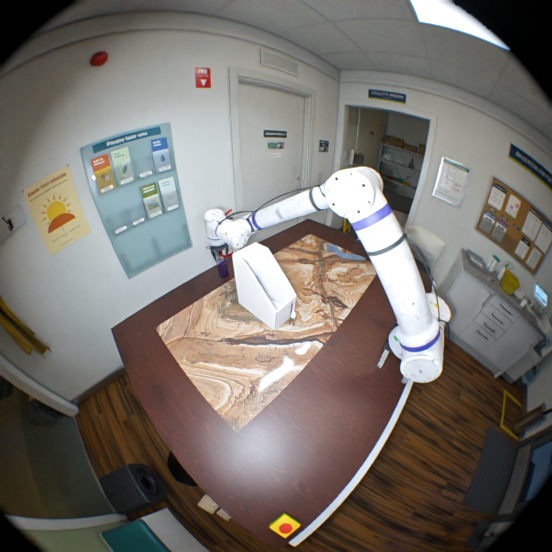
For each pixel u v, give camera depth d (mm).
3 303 405
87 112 419
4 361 432
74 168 553
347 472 432
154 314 975
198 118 870
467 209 1141
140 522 336
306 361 783
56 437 752
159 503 654
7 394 738
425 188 1419
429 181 1343
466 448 660
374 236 415
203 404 647
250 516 333
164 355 797
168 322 937
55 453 625
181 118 804
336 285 1127
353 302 1023
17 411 686
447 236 1464
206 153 1063
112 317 1148
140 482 620
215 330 907
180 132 861
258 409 638
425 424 992
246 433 570
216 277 1195
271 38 639
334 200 415
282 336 880
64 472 532
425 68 482
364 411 599
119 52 270
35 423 730
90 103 396
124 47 261
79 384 1069
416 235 1669
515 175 489
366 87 1151
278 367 768
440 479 569
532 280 659
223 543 476
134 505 462
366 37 424
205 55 569
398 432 1012
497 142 486
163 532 367
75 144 482
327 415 607
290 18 384
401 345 525
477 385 1065
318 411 622
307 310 991
